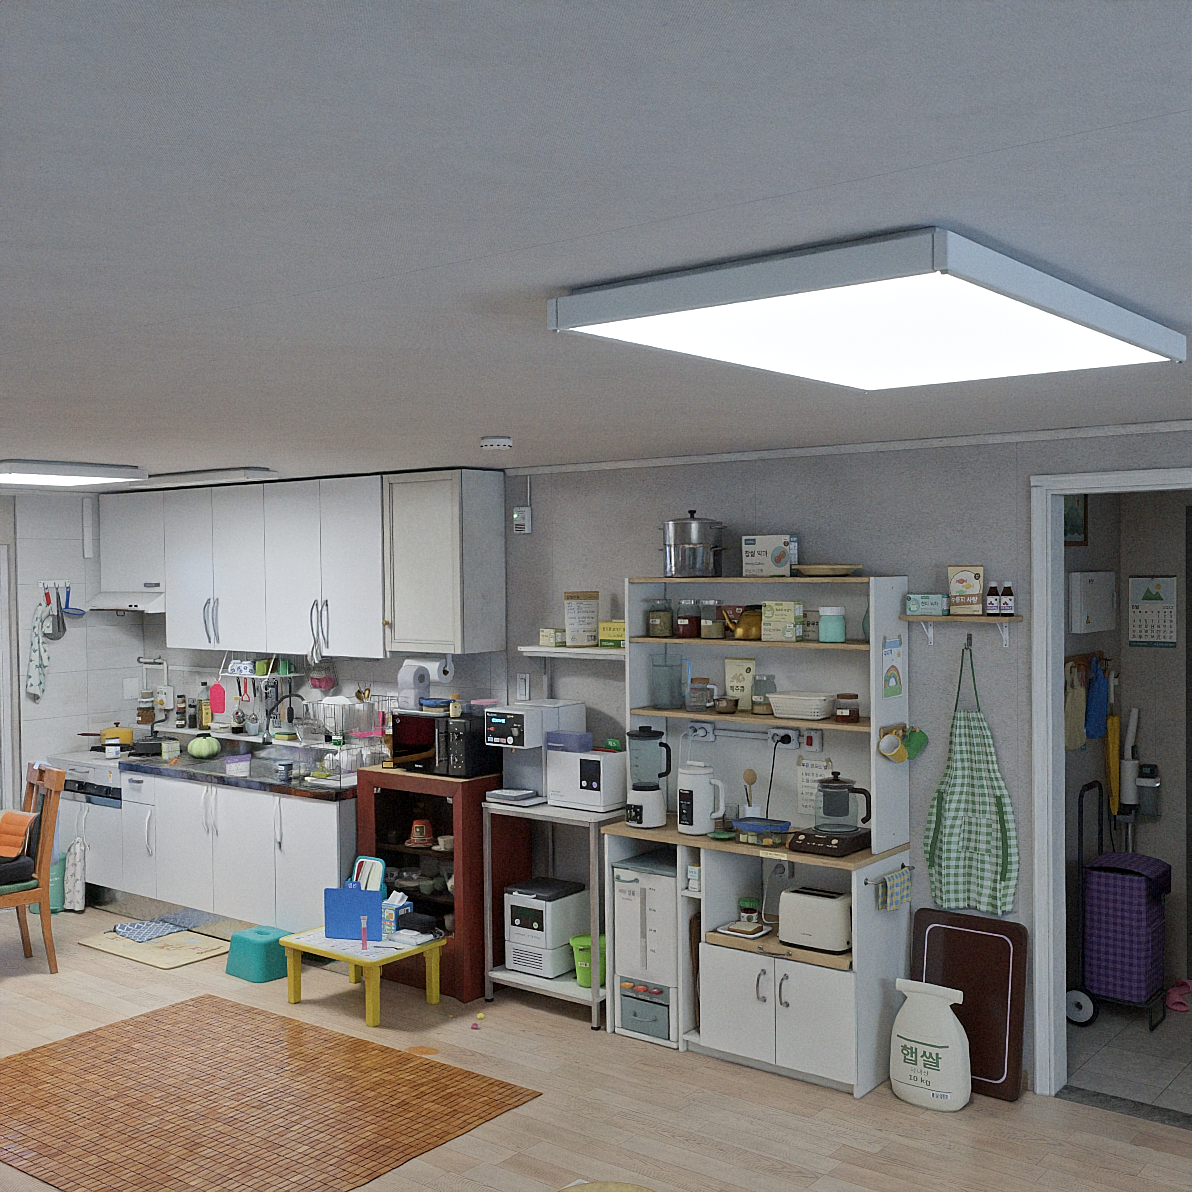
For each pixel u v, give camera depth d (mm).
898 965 4896
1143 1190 3980
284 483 6694
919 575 4927
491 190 1585
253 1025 5460
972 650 4809
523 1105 4634
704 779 5108
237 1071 4967
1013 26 1120
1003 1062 4649
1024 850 4712
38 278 2043
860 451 5054
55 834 6342
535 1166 4167
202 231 1766
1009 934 4691
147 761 7094
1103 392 3599
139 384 3226
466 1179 4086
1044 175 1554
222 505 7010
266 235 1790
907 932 4953
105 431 4321
